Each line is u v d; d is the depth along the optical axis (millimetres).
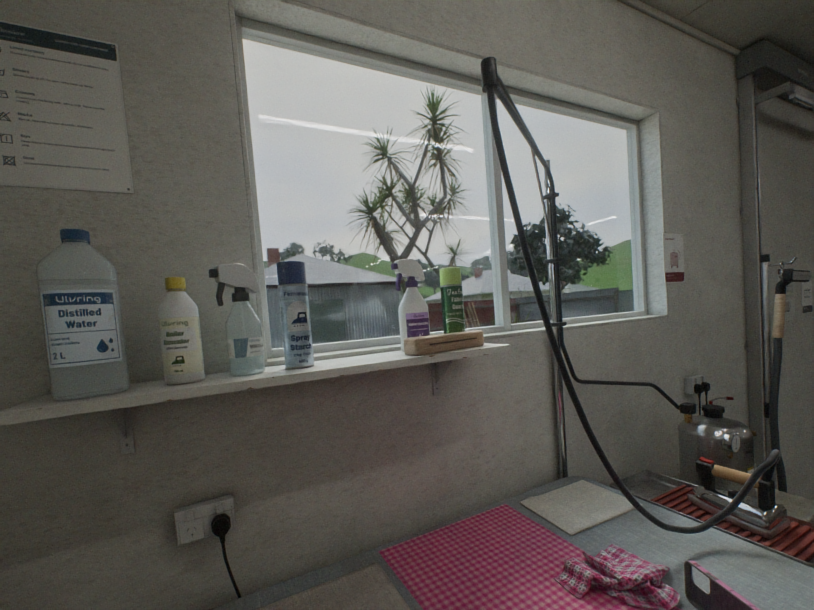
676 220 1669
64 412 583
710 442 1292
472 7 1166
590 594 762
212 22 847
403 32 1061
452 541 973
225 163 861
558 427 1319
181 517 799
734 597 632
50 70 723
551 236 1280
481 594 785
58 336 610
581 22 1385
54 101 726
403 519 1073
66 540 741
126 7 777
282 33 996
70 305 616
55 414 578
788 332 2186
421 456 1098
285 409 925
